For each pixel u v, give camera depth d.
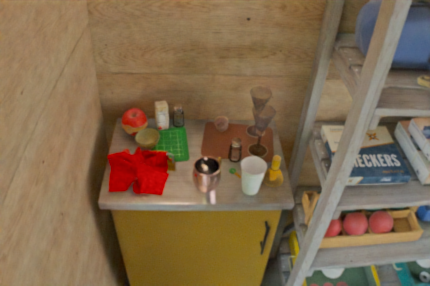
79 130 1.170
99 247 1.406
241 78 1.421
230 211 1.270
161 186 1.232
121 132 1.421
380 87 0.926
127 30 1.264
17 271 0.688
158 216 1.264
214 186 1.203
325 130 1.449
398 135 1.495
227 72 1.401
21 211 0.729
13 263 0.673
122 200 1.179
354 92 1.105
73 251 1.076
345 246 1.564
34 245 0.787
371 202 1.246
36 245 0.798
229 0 1.224
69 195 1.061
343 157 1.086
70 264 1.039
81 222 1.176
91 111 1.316
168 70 1.378
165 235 1.338
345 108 1.546
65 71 1.017
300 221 1.658
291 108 1.528
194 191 1.233
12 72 0.687
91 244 1.290
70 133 1.077
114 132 1.418
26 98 0.760
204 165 1.256
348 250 1.552
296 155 1.594
